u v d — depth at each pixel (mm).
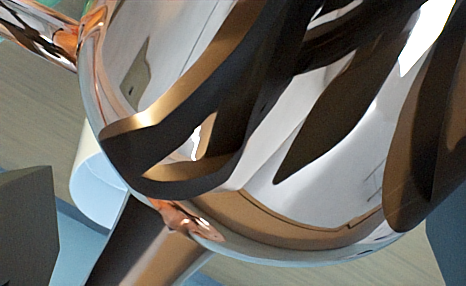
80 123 603
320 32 81
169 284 113
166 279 112
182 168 90
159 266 110
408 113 84
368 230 94
